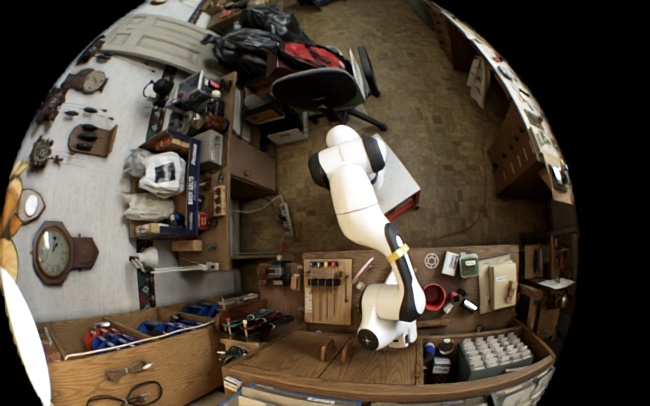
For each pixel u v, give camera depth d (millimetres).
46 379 127
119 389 597
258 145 1852
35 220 678
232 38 1251
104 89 935
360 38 1721
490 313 866
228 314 1087
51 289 782
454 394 427
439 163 1544
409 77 1576
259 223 2172
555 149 412
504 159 1019
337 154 645
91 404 464
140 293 1345
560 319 711
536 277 875
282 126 1776
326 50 1095
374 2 1556
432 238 1590
